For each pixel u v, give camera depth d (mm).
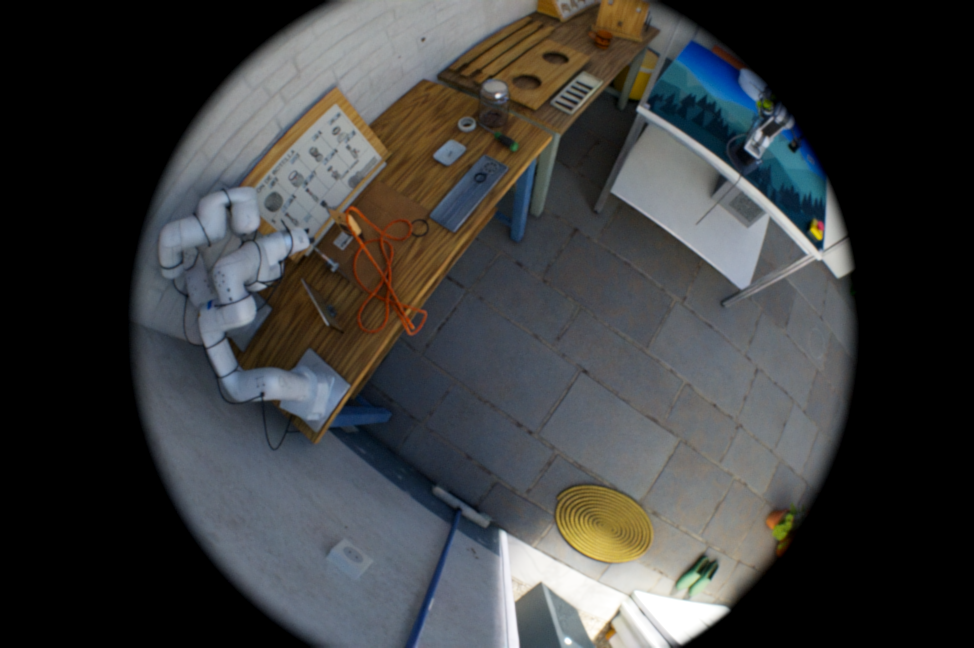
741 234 1848
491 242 2069
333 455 1241
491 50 1380
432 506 1452
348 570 636
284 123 902
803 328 1962
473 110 1264
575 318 1976
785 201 1140
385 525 1008
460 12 1141
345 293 1108
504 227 2089
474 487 1791
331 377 1033
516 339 1953
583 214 2110
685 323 1969
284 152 933
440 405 1882
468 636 652
